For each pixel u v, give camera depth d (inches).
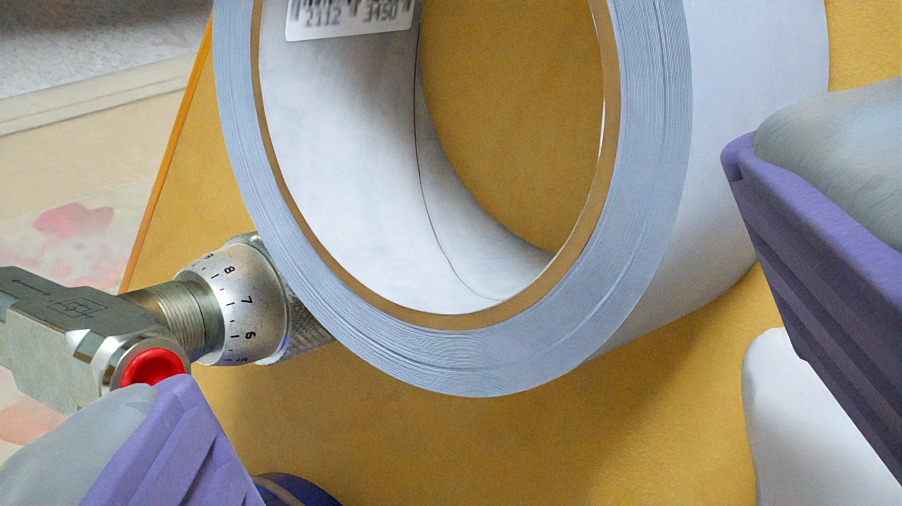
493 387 7.69
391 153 9.54
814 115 2.47
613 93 6.55
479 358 7.73
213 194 12.39
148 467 2.60
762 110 6.86
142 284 13.75
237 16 8.67
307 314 10.67
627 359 9.12
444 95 9.83
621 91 6.51
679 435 8.94
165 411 2.79
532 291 7.27
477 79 9.54
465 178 9.87
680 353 8.77
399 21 9.61
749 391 5.71
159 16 41.95
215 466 2.93
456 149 9.87
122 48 39.55
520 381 7.51
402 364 8.25
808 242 2.18
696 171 6.43
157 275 13.48
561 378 9.62
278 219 8.86
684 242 6.69
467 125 9.73
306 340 10.82
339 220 8.82
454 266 8.87
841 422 5.07
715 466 8.77
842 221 2.03
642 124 6.47
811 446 5.18
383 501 11.55
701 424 8.78
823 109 2.48
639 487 9.31
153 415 2.76
